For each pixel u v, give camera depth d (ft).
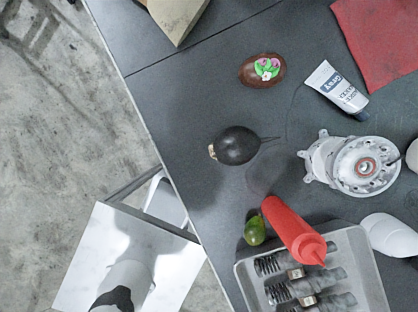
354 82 1.215
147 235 1.893
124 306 1.540
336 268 1.385
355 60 1.184
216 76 1.209
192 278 1.987
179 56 1.187
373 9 1.127
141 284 1.813
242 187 1.350
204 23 1.152
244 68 1.106
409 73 1.207
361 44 1.163
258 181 1.341
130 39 1.170
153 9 1.082
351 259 1.441
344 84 1.143
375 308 1.454
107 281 1.746
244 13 1.142
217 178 1.338
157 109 1.249
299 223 0.939
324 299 1.438
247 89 1.224
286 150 1.299
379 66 1.187
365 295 1.493
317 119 1.258
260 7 1.136
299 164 1.317
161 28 1.120
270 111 1.249
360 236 1.285
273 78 1.103
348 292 1.432
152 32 1.162
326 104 1.240
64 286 2.002
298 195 1.361
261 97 1.233
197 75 1.208
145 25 1.155
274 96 1.231
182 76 1.210
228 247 1.442
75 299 2.031
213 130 1.274
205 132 1.277
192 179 1.340
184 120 1.262
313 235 0.853
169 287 2.008
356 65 1.196
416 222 1.394
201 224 1.406
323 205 1.375
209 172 1.330
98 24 1.157
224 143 1.050
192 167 1.323
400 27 1.149
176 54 1.185
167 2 1.063
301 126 1.267
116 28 1.160
